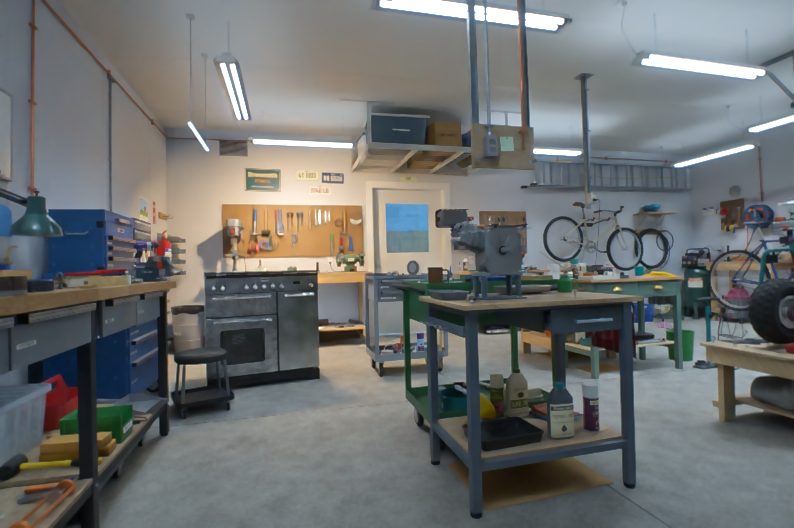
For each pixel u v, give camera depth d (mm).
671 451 2076
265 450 2222
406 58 3665
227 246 5363
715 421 2440
